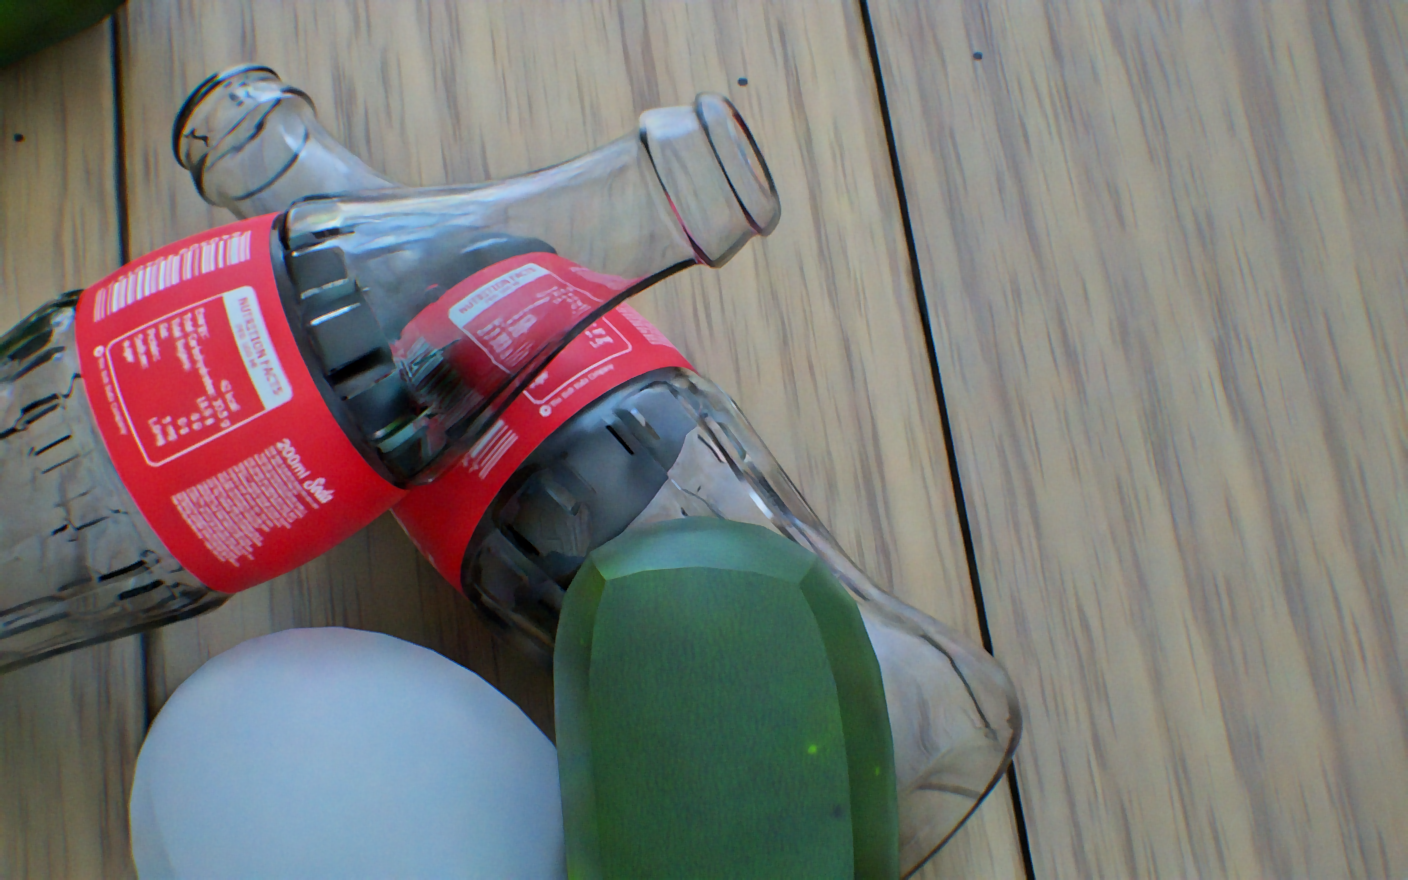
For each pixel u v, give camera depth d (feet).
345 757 1.421
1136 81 1.877
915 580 1.712
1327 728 1.684
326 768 1.417
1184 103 1.871
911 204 1.828
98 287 1.507
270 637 1.492
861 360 1.774
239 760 1.427
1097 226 1.826
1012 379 1.775
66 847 1.615
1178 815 1.656
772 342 1.777
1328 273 1.820
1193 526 1.737
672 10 1.882
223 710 1.446
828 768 1.343
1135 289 1.808
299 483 1.465
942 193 1.831
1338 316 1.806
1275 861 1.646
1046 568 1.720
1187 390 1.778
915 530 1.726
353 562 1.702
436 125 1.836
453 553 1.593
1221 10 1.905
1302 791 1.666
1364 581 1.727
